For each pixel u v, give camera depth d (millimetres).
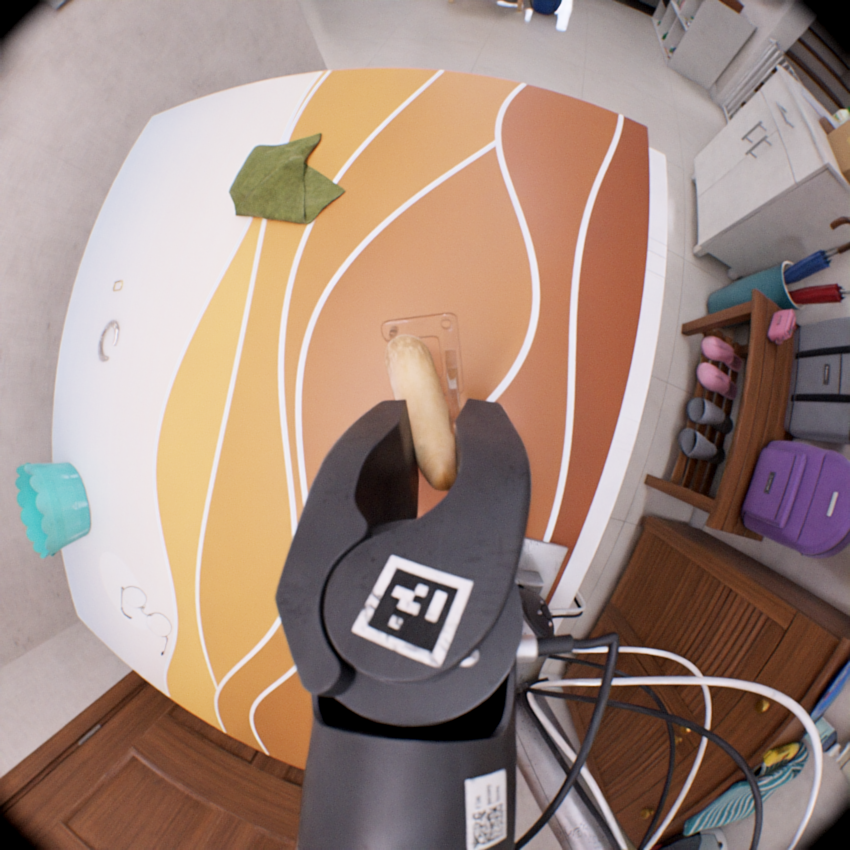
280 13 484
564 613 351
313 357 354
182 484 389
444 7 965
